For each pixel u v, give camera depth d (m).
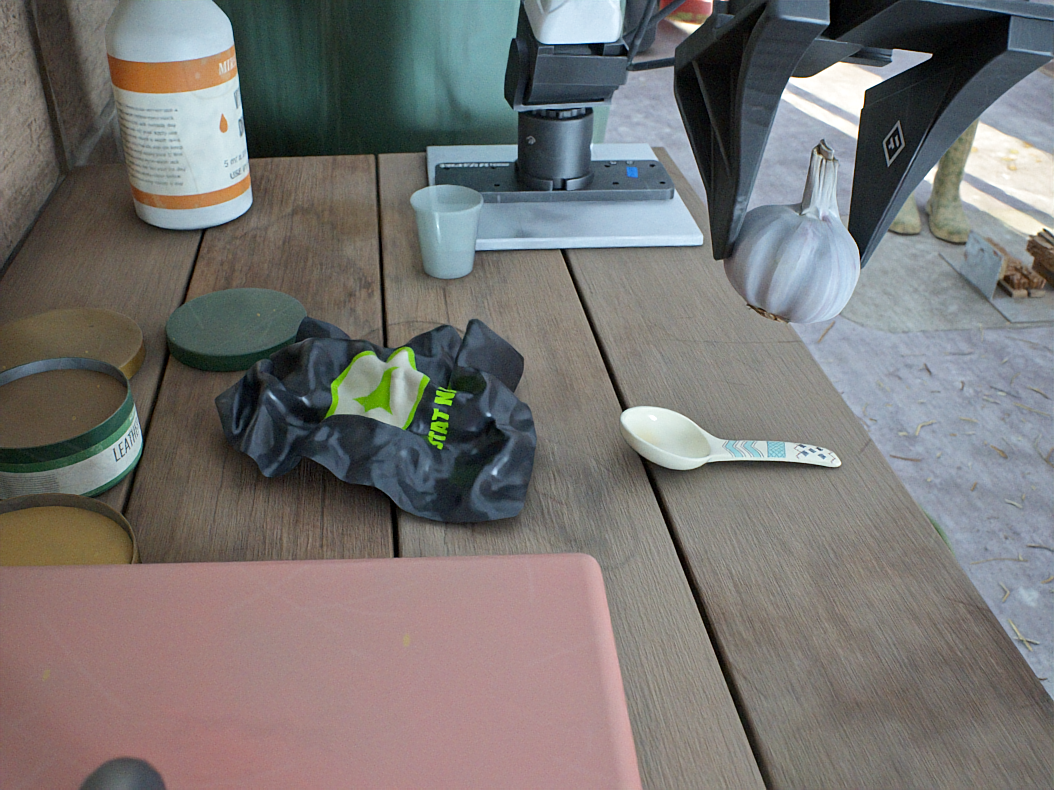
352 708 0.255
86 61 1.014
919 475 2.027
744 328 0.704
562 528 0.526
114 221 0.829
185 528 0.519
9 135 0.788
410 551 0.509
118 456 0.539
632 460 0.576
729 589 0.491
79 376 0.572
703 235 0.830
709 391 0.636
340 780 0.238
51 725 0.247
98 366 0.575
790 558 0.510
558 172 0.844
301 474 0.558
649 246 0.809
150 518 0.524
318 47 1.009
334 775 0.239
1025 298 2.671
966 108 0.374
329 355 0.605
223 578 0.292
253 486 0.548
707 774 0.404
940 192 3.035
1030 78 4.471
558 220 0.824
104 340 0.647
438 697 0.259
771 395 0.634
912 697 0.438
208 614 0.281
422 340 0.610
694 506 0.543
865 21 0.356
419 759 0.243
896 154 0.403
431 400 0.557
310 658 0.269
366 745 0.246
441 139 1.073
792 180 3.332
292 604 0.285
